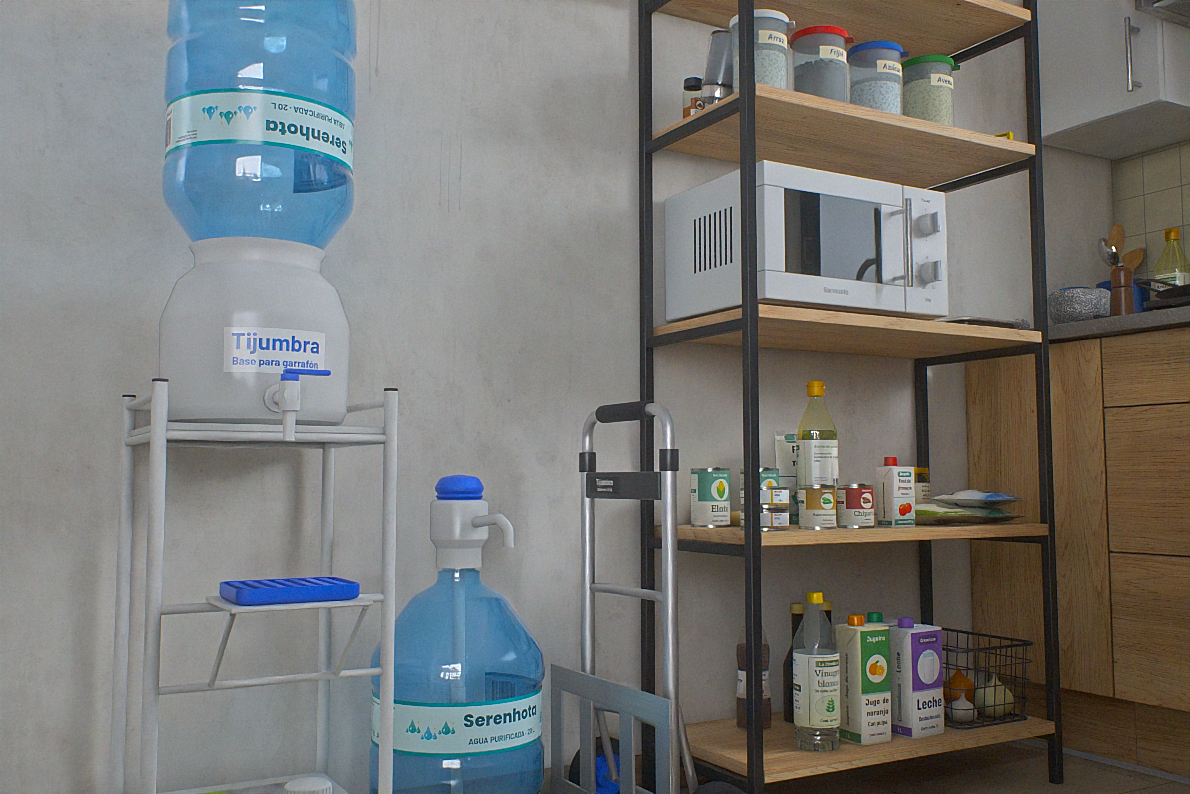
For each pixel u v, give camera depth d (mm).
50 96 1640
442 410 1916
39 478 1597
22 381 1595
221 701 1700
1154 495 2145
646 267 2122
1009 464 2446
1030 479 2396
